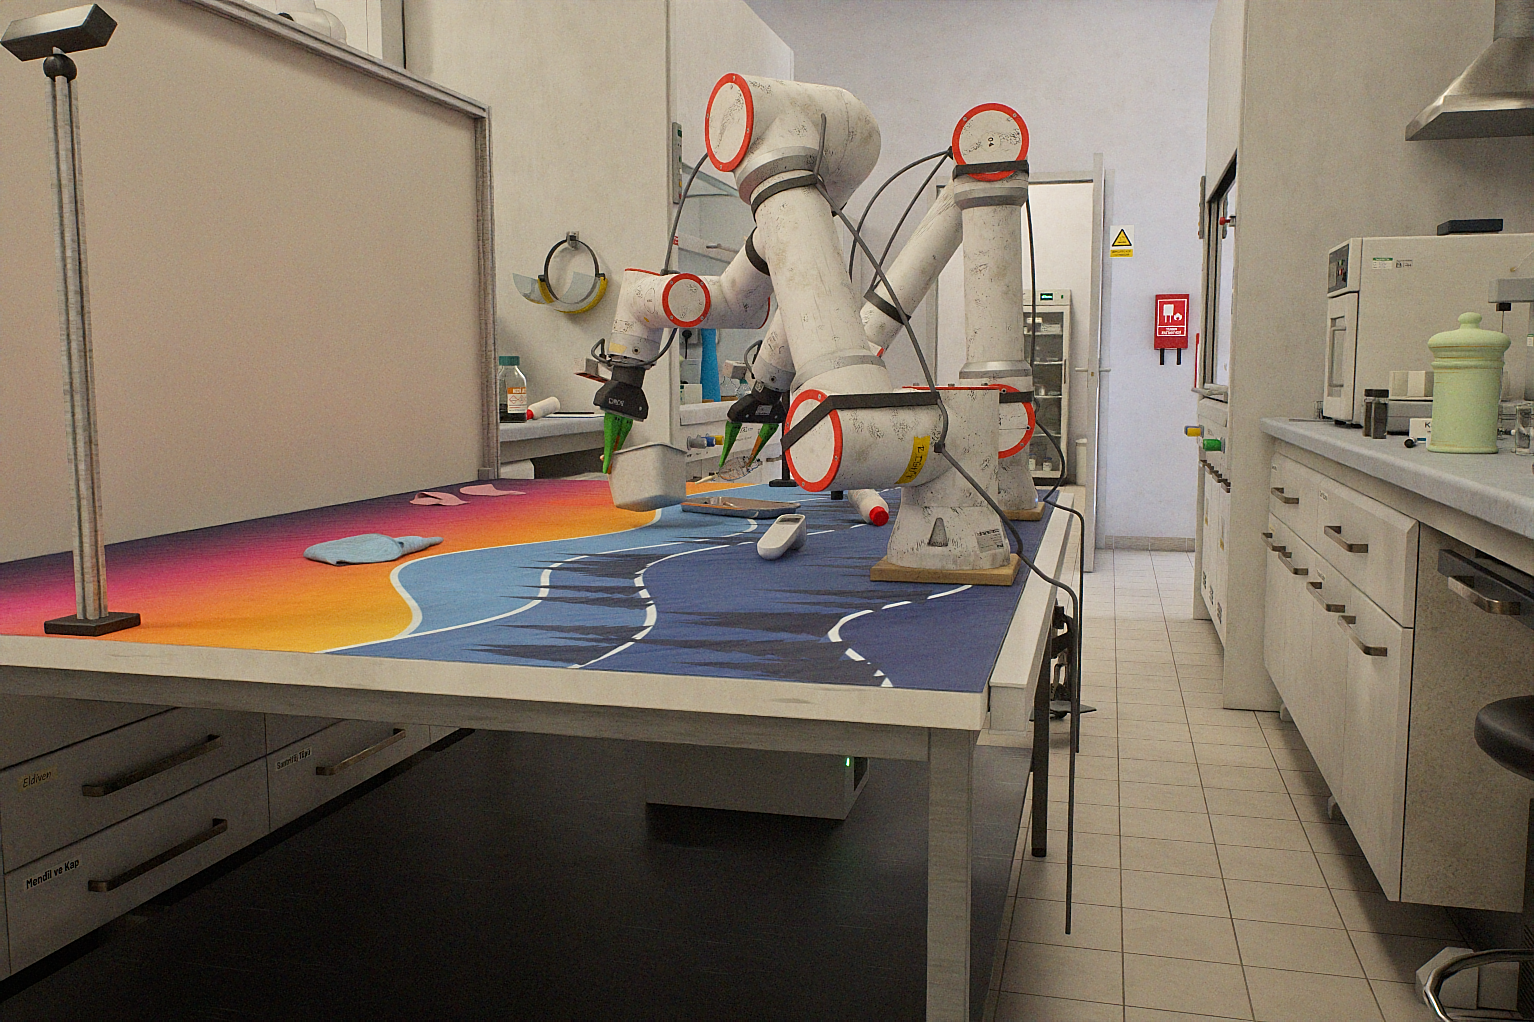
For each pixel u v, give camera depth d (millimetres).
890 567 1527
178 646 1180
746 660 1109
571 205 4101
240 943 1822
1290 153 3736
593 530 2020
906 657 1119
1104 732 3695
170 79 1966
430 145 2722
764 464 5359
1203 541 5283
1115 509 7461
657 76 3985
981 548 1513
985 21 7358
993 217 1996
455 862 2121
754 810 2360
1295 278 3768
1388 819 2135
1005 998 2130
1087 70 7247
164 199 1960
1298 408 3803
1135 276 7298
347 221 2432
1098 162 6381
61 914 1957
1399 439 2561
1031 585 1512
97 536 1241
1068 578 6435
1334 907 2488
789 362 2134
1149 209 7241
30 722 1891
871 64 7546
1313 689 2923
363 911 1929
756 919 1898
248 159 2149
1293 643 3247
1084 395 11811
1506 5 3288
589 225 4093
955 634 1217
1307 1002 2114
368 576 1570
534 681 1093
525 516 2218
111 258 1859
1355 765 2422
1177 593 5995
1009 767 2623
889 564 1550
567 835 2244
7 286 1685
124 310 1886
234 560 1706
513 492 2615
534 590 1467
